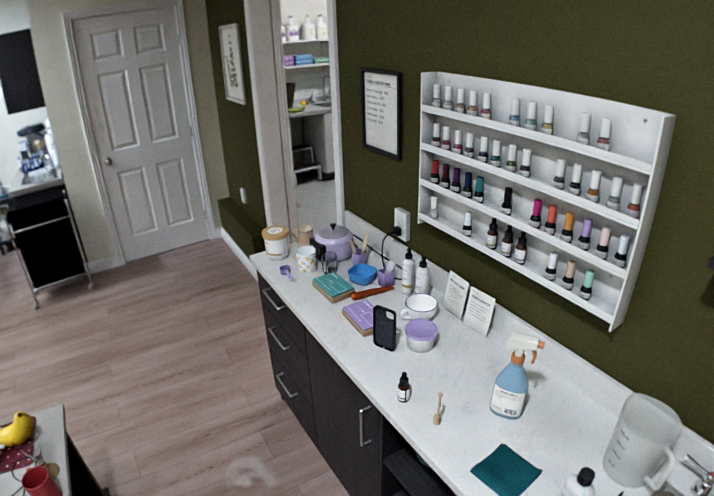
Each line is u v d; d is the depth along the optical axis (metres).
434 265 1.667
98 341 2.891
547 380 1.225
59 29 2.888
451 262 1.594
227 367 2.657
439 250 1.638
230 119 3.517
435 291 1.676
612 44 0.861
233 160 3.738
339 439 1.658
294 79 5.440
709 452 0.843
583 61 0.938
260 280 2.011
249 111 3.061
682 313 0.880
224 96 3.509
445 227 1.466
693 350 0.870
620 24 0.828
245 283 3.518
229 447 2.122
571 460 0.975
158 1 3.168
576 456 0.983
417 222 1.711
